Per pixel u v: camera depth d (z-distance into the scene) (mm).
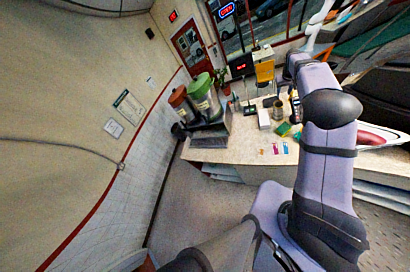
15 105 880
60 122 976
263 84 2338
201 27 2228
